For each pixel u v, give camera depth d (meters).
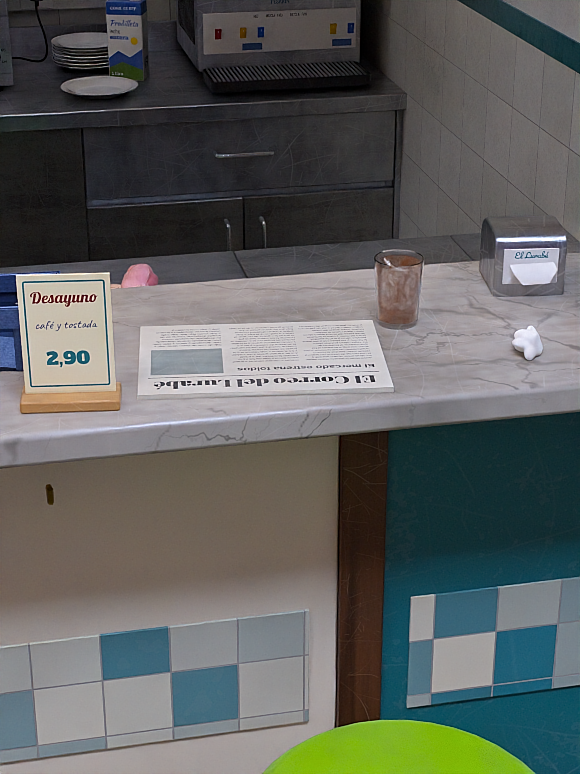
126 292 1.984
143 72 3.792
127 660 1.954
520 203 2.974
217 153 3.644
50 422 1.634
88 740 1.993
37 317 1.629
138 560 1.899
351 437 1.875
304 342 1.814
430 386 1.716
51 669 1.935
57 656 1.929
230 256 2.632
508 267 1.950
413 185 3.696
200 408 1.665
